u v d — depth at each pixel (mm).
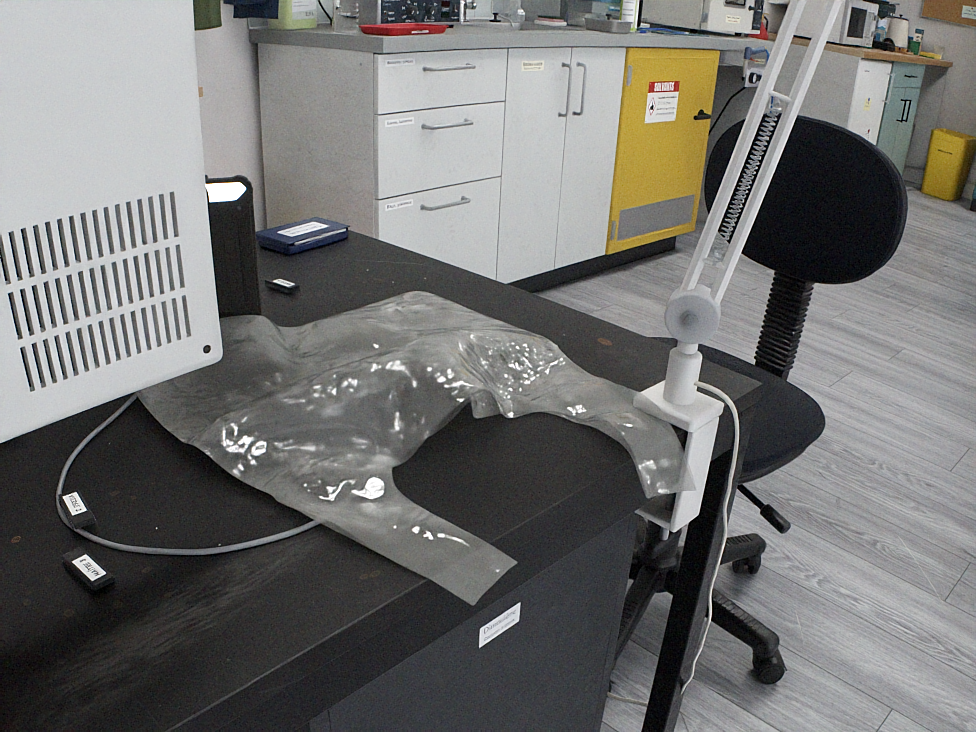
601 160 2793
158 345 429
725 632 1578
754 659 1456
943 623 1625
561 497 575
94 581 465
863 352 2747
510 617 744
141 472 574
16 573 478
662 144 2986
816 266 1293
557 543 598
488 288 894
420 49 2022
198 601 470
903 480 2074
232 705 419
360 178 2203
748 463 1180
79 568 473
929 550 1830
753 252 1375
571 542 613
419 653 663
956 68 4980
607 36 2491
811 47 503
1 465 573
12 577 474
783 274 1401
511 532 542
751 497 1288
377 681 638
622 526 829
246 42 2282
